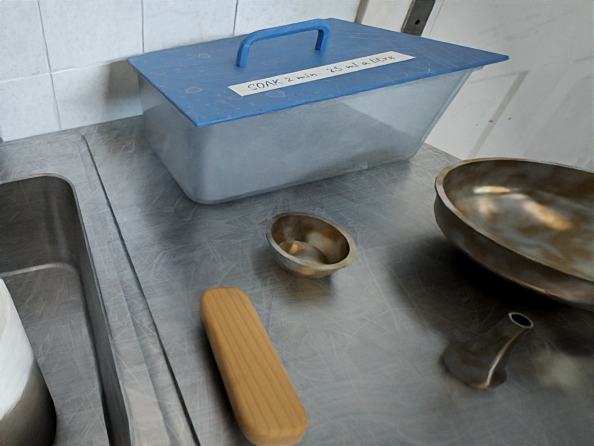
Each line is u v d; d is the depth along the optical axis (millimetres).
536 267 221
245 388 200
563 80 734
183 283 302
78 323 465
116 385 264
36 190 484
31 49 500
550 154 856
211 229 349
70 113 565
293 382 228
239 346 220
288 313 267
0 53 496
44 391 335
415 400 211
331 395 219
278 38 447
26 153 523
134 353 256
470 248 254
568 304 223
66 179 456
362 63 346
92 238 358
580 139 843
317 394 221
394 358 232
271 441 184
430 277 275
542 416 197
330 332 251
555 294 222
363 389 220
